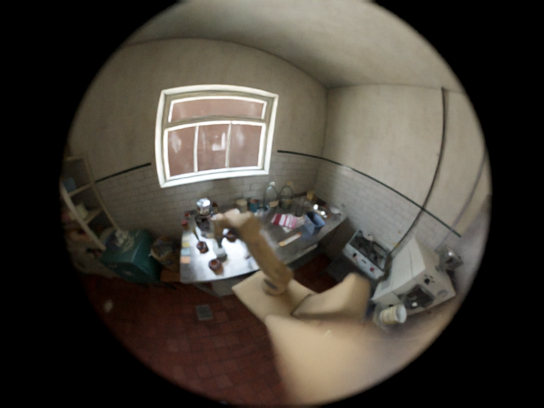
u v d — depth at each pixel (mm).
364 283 110
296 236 843
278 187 1312
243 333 304
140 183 354
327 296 165
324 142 1370
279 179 1265
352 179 1104
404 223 441
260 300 275
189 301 429
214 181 878
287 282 262
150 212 501
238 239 257
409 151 318
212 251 572
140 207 394
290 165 1256
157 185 508
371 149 763
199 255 498
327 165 1423
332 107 1010
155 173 459
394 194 582
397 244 462
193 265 408
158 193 536
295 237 832
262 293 311
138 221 382
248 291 309
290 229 926
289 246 746
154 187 488
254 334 316
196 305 431
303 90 805
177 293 427
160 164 504
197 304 451
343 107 862
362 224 996
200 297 562
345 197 1233
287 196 1436
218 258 537
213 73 315
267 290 292
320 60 337
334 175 1348
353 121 839
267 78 571
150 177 429
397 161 489
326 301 142
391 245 553
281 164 1186
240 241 258
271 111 907
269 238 804
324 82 750
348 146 1045
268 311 224
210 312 431
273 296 301
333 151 1277
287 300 283
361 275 775
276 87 677
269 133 1009
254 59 358
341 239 1297
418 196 291
